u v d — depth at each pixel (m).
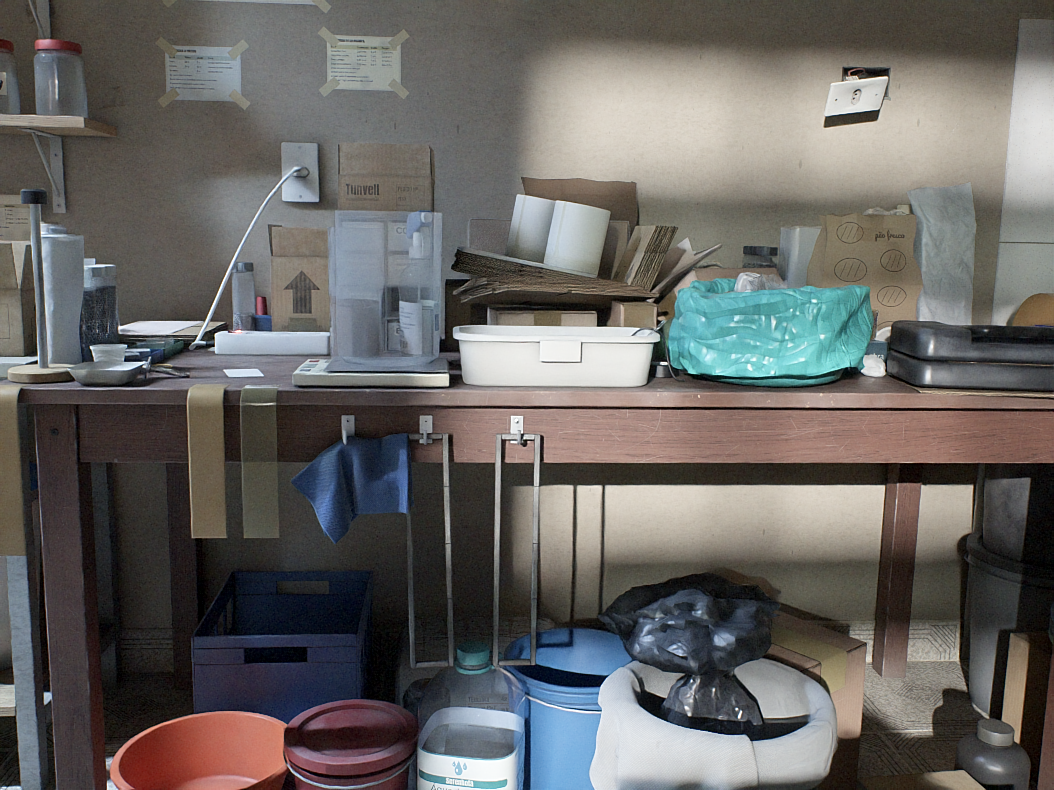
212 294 2.111
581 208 1.846
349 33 2.049
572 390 1.422
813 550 2.305
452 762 1.525
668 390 1.439
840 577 2.321
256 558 2.209
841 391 1.460
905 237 1.912
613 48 2.093
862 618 2.342
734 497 2.270
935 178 2.189
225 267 2.104
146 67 2.029
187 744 1.785
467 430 1.455
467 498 2.223
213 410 1.367
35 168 2.044
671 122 2.126
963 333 1.453
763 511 2.281
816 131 2.153
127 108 2.039
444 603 2.258
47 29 1.990
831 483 2.283
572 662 1.856
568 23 2.078
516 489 2.229
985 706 2.099
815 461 1.502
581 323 1.748
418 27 2.057
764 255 2.002
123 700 2.091
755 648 1.414
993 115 2.176
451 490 2.218
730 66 2.117
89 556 1.462
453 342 1.854
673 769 1.271
